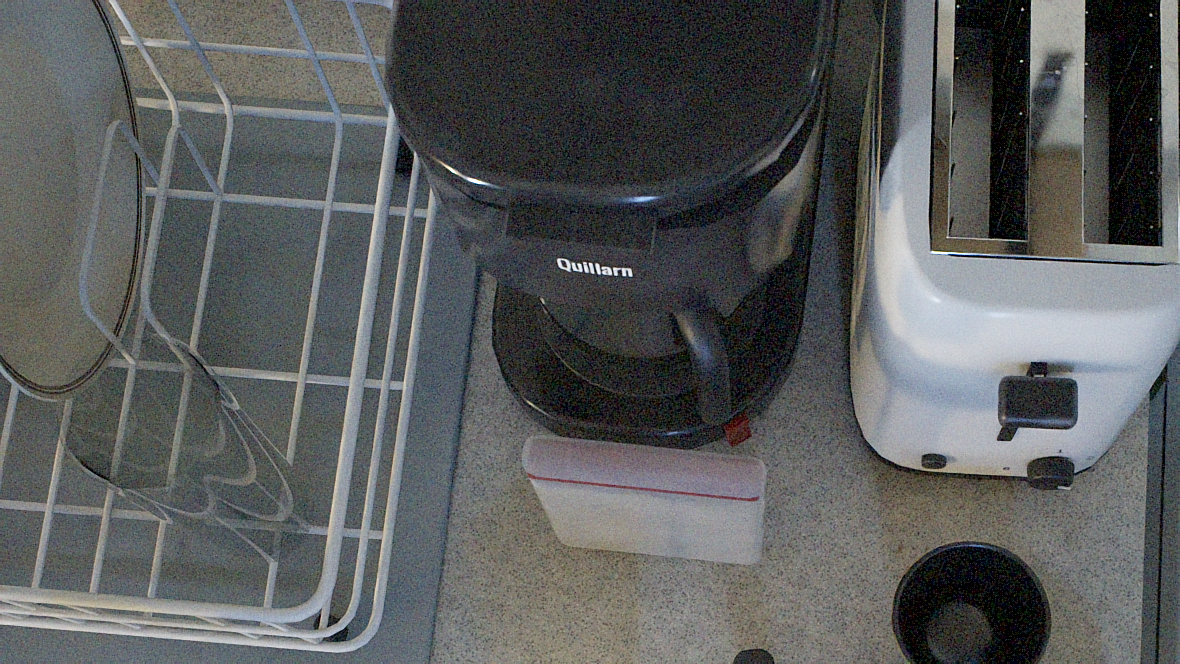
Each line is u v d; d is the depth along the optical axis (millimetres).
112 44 696
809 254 752
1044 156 592
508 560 752
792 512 757
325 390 763
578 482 632
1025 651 699
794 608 747
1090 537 754
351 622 740
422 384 764
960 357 609
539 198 512
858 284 705
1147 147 615
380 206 648
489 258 581
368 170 788
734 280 583
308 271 776
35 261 671
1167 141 593
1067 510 757
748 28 519
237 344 768
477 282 777
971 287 582
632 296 582
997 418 666
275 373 743
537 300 741
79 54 680
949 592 734
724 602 747
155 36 810
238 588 743
